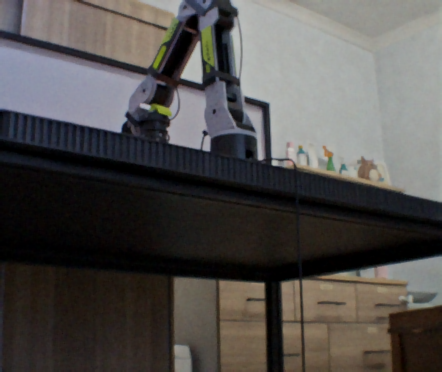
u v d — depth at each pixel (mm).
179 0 3490
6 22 2122
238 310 2657
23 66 1996
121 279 2159
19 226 1552
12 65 1974
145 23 2452
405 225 1406
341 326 3015
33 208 1370
